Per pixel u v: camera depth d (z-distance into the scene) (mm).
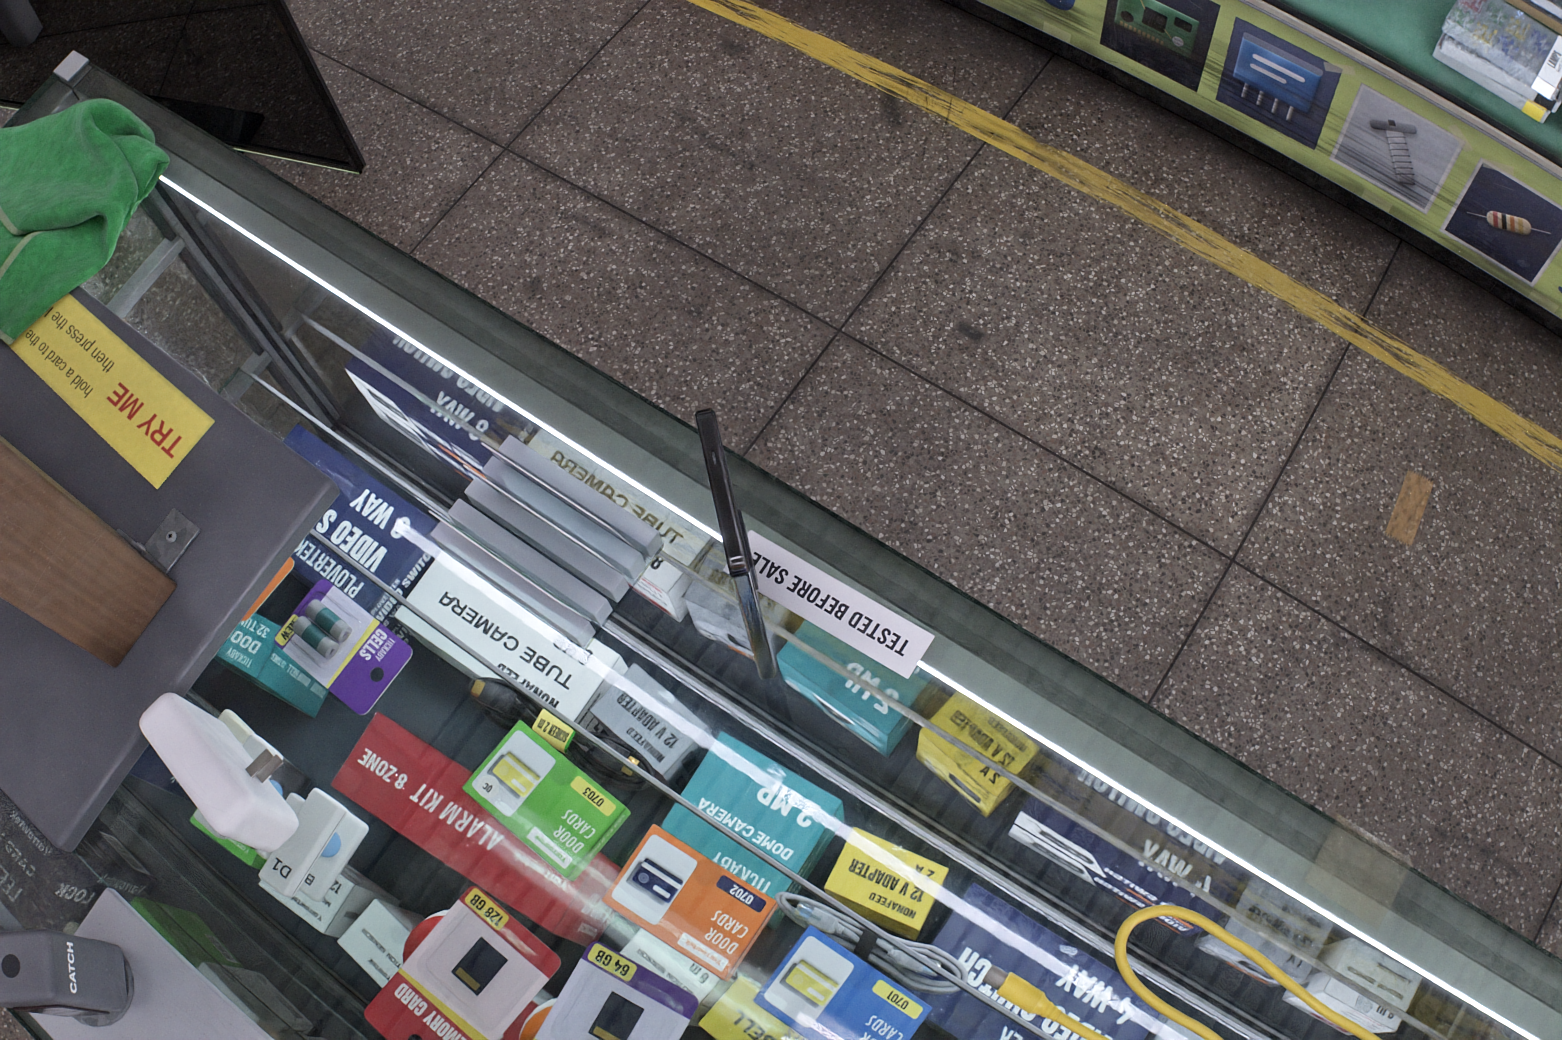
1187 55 1799
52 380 762
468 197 1972
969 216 1906
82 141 826
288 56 1703
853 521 1739
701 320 1864
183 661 687
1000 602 1687
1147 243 1875
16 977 546
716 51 2052
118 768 669
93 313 779
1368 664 1624
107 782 665
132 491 728
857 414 1796
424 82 2069
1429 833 1535
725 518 544
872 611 696
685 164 1969
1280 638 1646
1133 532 1712
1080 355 1812
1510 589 1648
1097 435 1766
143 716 625
